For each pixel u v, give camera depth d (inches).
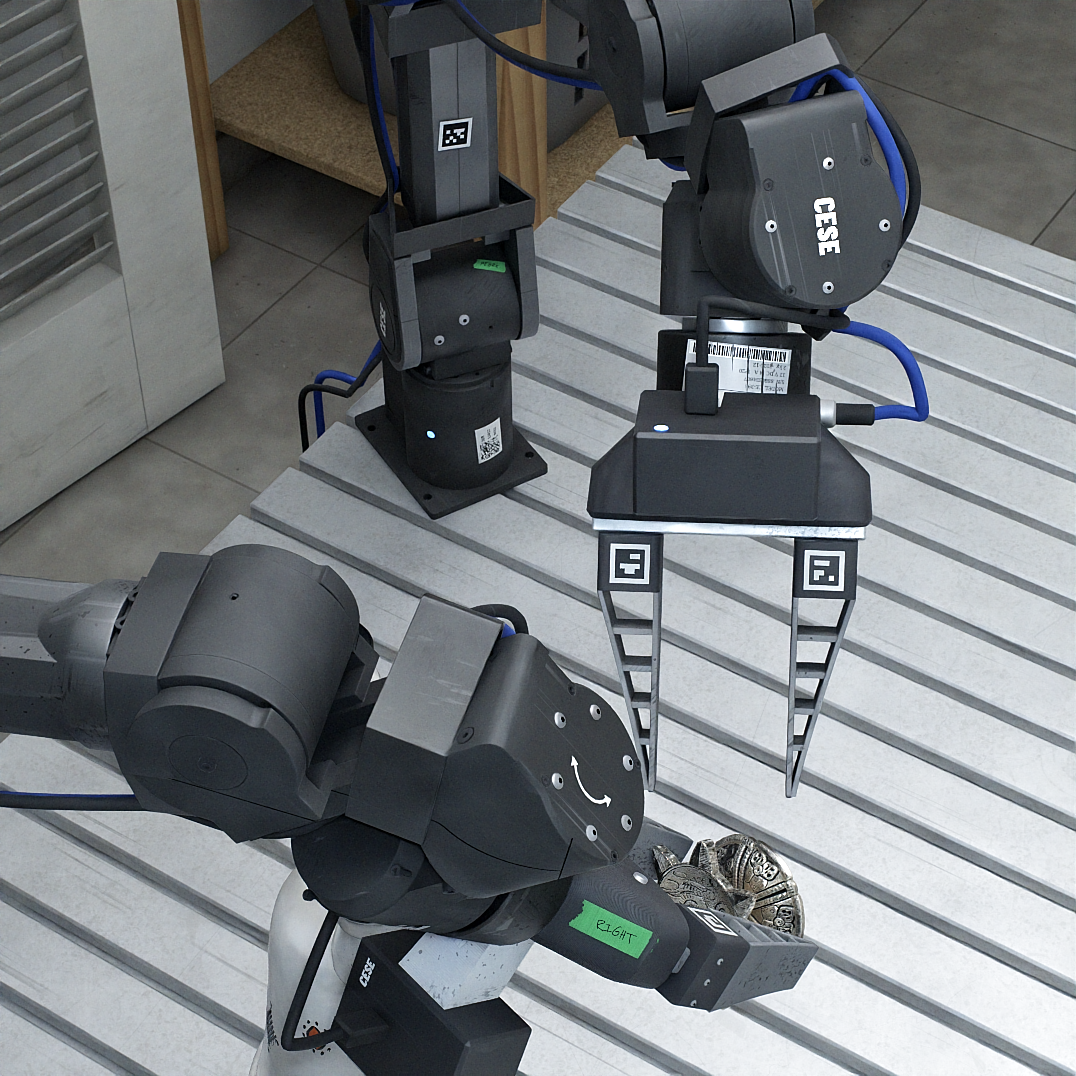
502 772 29.84
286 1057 43.13
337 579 31.41
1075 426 59.91
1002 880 50.43
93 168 94.19
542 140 96.08
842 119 34.75
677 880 39.37
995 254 64.54
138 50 91.80
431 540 57.36
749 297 36.28
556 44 100.02
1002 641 55.26
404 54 49.09
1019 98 119.78
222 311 109.06
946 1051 47.59
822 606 55.81
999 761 52.61
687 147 36.57
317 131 106.38
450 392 56.07
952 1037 47.81
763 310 34.83
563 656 54.92
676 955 34.64
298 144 105.74
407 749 29.96
